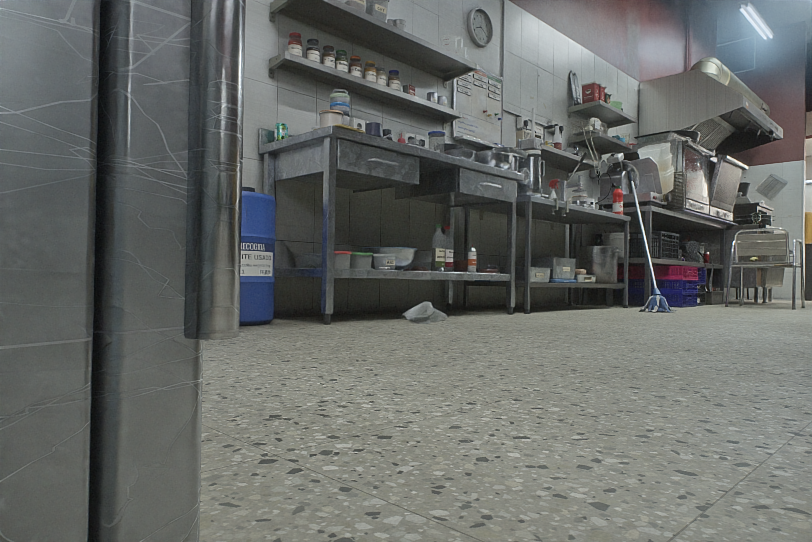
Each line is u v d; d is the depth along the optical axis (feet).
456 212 13.175
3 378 0.287
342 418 2.749
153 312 0.349
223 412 2.829
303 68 10.012
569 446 2.346
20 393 0.292
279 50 9.785
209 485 1.839
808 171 32.846
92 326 0.319
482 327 8.254
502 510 1.679
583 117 17.458
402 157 9.237
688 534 1.539
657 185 16.085
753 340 7.002
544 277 12.691
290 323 8.378
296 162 9.042
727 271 20.223
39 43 0.297
